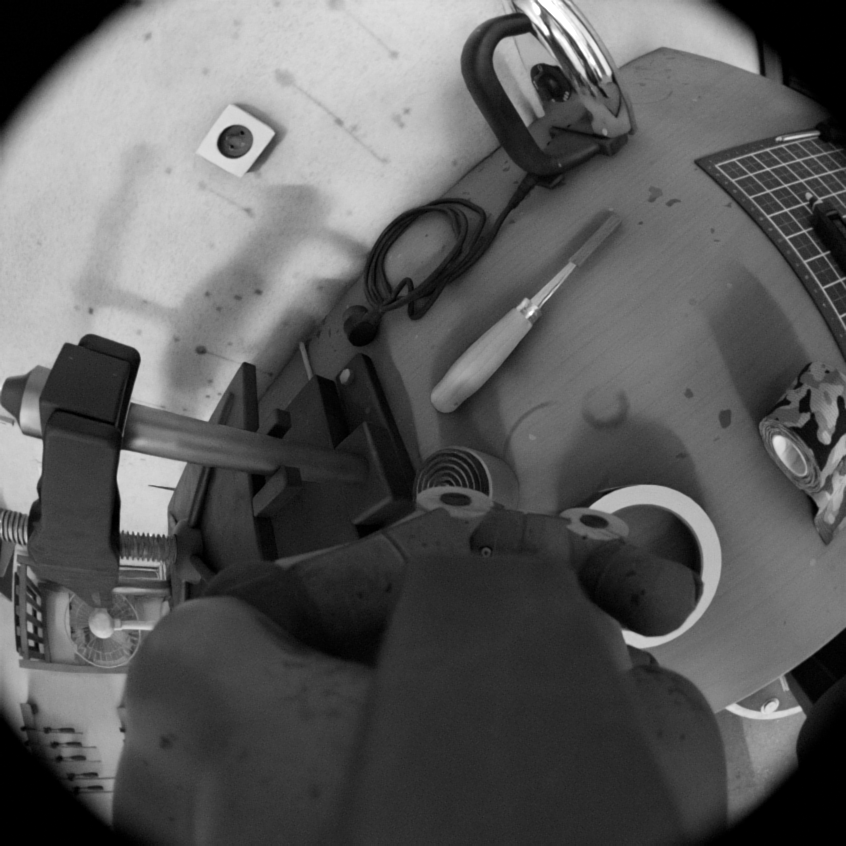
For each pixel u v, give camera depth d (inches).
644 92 8.11
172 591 14.12
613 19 6.55
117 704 29.49
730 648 4.39
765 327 5.42
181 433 5.99
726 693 3.92
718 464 5.95
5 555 15.98
